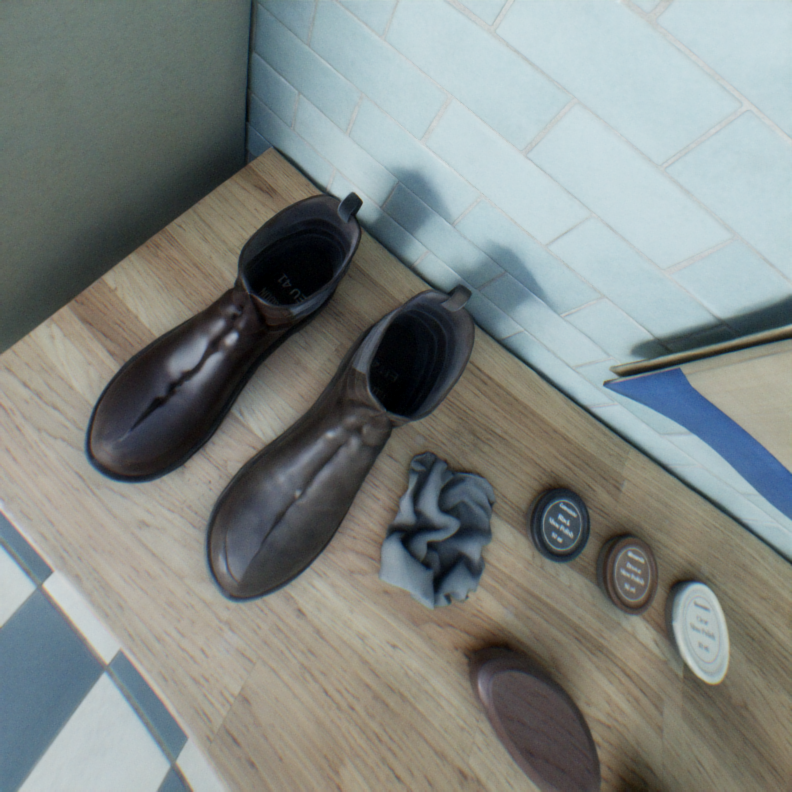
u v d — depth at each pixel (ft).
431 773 0.996
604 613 1.325
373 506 1.310
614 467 1.668
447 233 1.608
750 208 0.913
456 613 1.196
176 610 0.985
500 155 1.242
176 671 0.934
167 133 1.520
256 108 1.898
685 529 1.598
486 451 1.546
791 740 1.327
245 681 0.962
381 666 1.063
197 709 0.919
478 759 1.035
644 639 1.317
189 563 1.046
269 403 1.381
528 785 1.048
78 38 0.954
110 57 1.079
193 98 1.521
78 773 2.071
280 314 1.122
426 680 1.078
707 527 1.632
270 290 1.497
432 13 1.097
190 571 1.037
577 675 1.200
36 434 1.071
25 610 2.219
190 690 0.928
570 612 1.296
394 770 0.977
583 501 1.477
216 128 1.793
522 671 1.059
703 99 0.848
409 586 1.089
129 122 1.305
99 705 2.157
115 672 2.215
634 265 1.194
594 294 1.355
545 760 0.985
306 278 1.572
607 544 1.459
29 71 0.888
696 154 0.920
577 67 0.963
